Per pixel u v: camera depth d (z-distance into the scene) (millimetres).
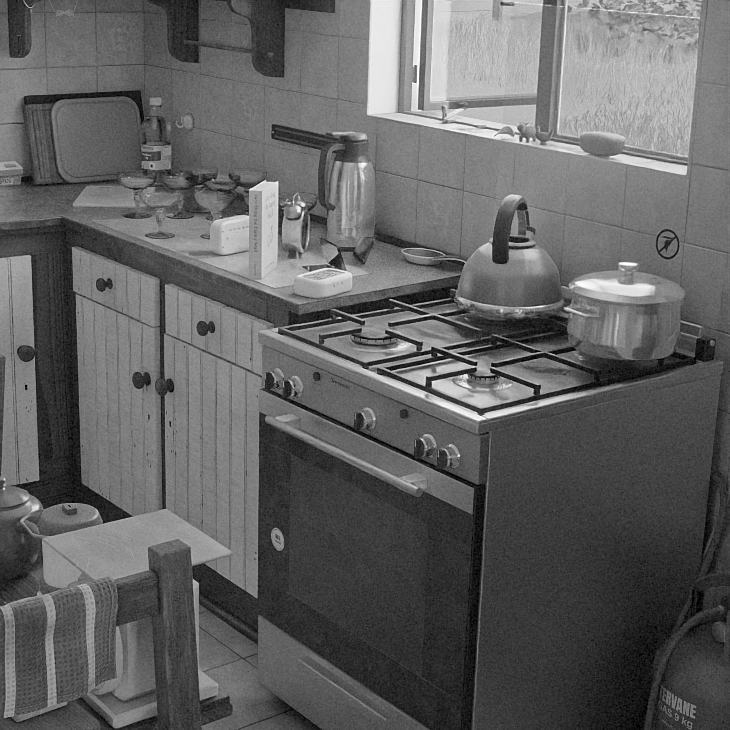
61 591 1610
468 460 2540
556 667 2801
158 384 3631
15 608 1575
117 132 4552
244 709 3232
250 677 3370
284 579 3074
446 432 2576
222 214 4078
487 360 2862
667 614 2990
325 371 2845
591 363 2865
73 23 4458
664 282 2808
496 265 3038
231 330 3386
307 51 3943
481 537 2574
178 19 4302
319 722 3057
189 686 1728
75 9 4450
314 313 3272
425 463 2640
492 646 2665
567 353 2928
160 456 3795
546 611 2738
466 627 2610
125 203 4146
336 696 2989
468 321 3143
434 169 3602
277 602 3111
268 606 3143
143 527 1853
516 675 2730
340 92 3855
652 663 3000
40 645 1592
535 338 2989
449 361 2847
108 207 4120
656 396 2785
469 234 3537
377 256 3620
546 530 2679
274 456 3029
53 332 4095
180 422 3649
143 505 3881
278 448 3011
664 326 2762
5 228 3884
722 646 2811
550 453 2631
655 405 2790
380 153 3761
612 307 2742
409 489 2592
